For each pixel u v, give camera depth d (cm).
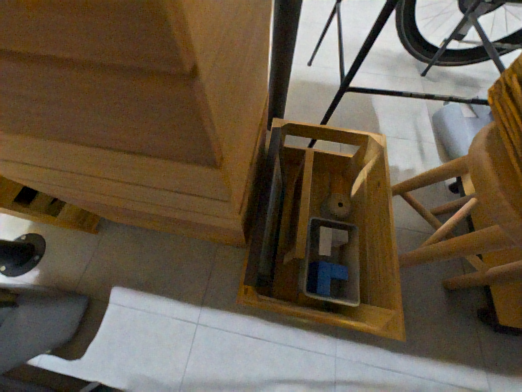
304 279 42.6
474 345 46.7
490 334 47.6
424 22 102.1
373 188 47.1
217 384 43.8
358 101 79.1
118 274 53.0
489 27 100.3
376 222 43.3
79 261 54.3
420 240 56.7
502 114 27.0
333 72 86.2
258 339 47.2
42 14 7.1
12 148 19.8
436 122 72.9
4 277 52.7
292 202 57.9
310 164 45.1
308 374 44.5
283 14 40.5
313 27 100.2
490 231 28.1
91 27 7.2
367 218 48.6
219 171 15.5
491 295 45.3
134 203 32.0
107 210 43.0
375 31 38.0
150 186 22.1
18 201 42.0
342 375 44.4
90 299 50.6
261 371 44.7
